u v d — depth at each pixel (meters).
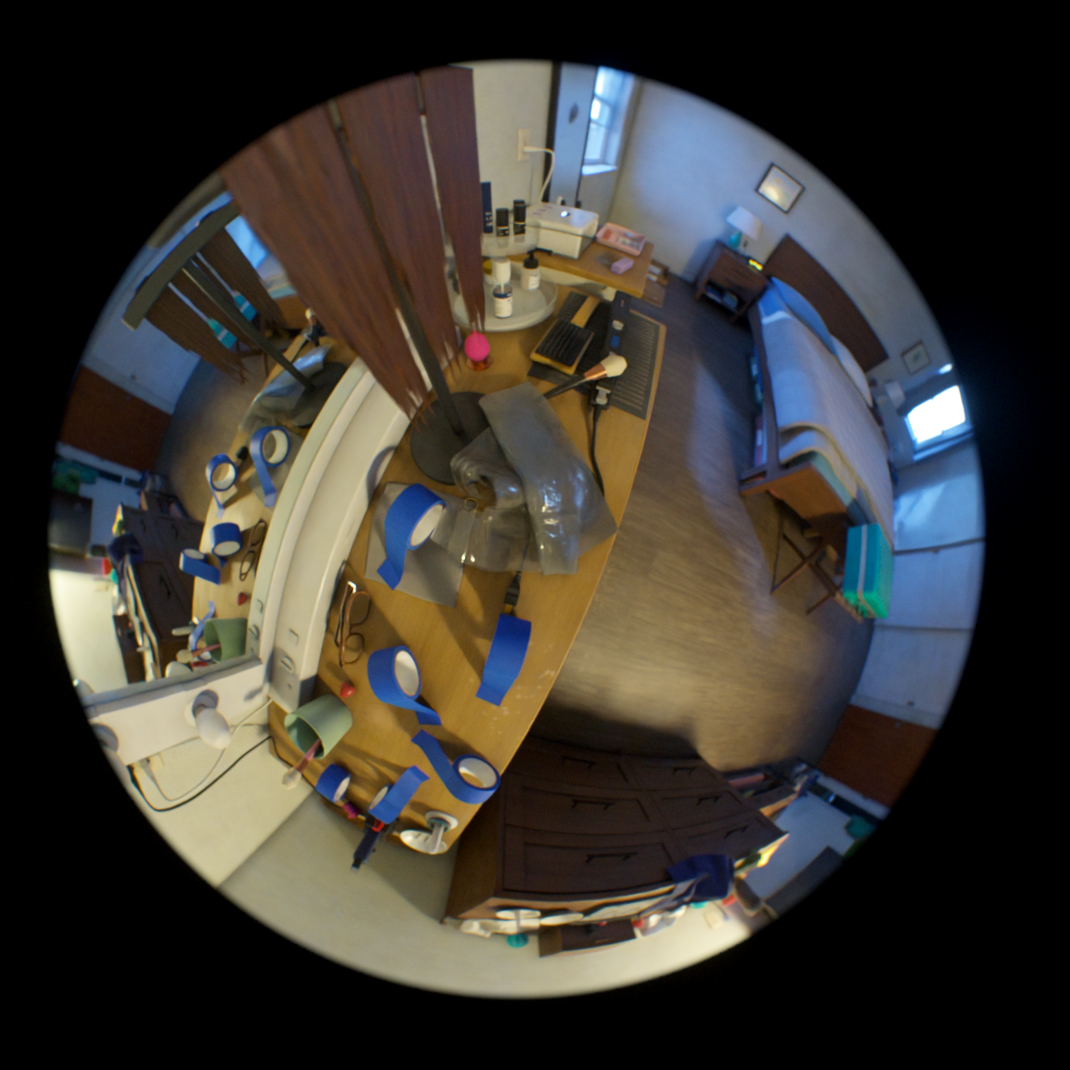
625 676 1.052
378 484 0.369
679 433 1.199
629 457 0.378
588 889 0.204
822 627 1.060
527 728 0.328
